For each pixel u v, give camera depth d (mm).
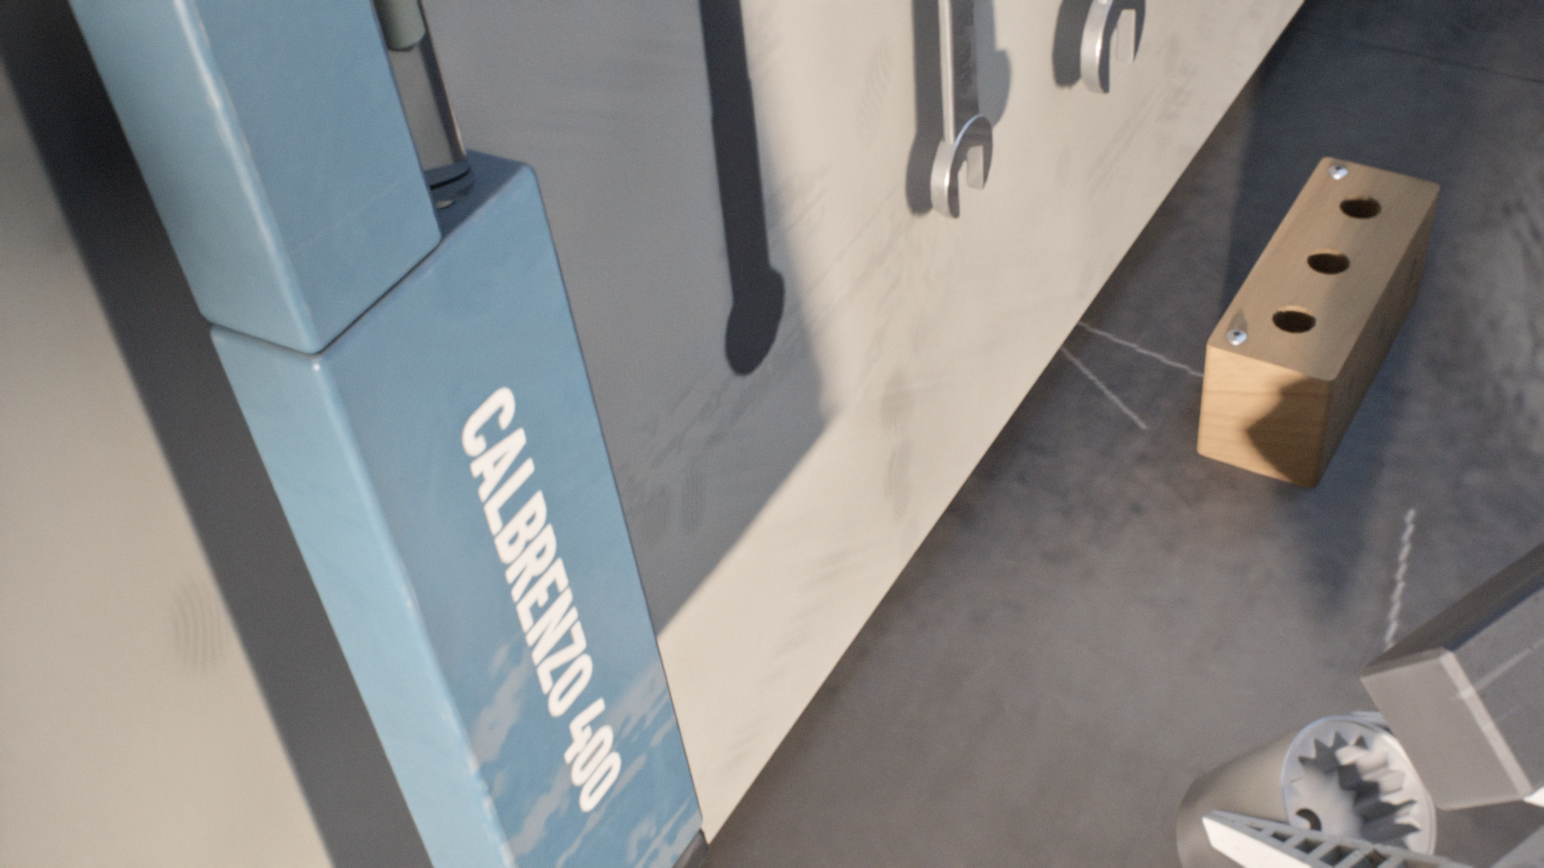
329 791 351
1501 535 641
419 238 264
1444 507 652
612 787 350
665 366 414
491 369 286
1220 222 776
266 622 320
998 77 530
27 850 287
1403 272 686
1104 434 691
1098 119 614
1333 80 842
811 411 488
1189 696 602
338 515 277
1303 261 675
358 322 259
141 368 277
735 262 427
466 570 294
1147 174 679
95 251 263
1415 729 349
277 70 233
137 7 223
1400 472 666
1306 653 611
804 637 530
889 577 574
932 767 590
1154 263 760
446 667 296
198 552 300
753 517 477
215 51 224
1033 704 605
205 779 319
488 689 307
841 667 622
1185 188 794
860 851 570
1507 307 724
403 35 258
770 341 454
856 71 451
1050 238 609
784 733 538
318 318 251
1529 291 730
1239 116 828
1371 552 640
